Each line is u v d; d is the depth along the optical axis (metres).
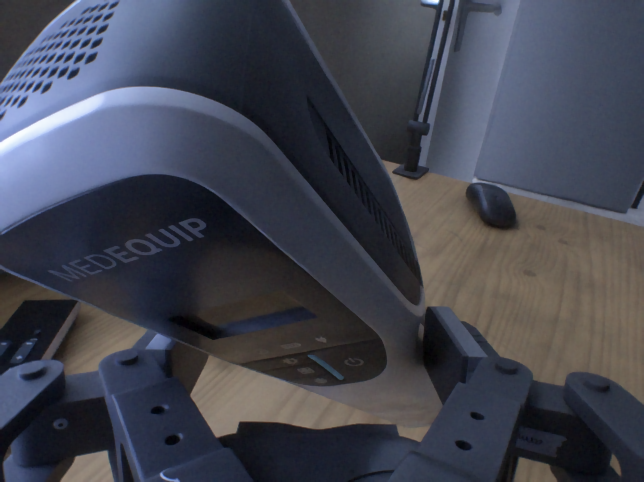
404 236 0.122
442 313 0.135
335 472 0.069
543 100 2.583
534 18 2.439
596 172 2.601
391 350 0.115
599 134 2.514
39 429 0.090
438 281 0.474
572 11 2.343
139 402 0.075
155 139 0.052
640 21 2.223
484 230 0.596
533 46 2.496
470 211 0.650
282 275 0.078
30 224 0.063
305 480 0.067
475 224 0.611
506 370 0.098
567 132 2.590
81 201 0.059
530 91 2.597
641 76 2.311
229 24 0.062
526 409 0.096
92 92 0.053
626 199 2.581
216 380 0.329
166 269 0.076
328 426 0.301
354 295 0.088
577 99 2.496
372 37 0.975
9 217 0.062
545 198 2.745
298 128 0.069
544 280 0.493
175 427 0.069
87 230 0.065
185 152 0.053
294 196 0.064
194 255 0.072
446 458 0.065
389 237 0.107
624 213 2.625
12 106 0.063
